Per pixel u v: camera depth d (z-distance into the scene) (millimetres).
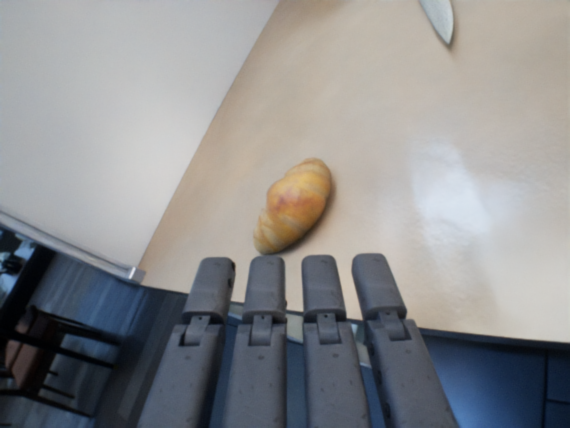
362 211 228
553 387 614
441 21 266
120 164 436
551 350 652
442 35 255
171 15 514
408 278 179
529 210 153
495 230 160
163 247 417
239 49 629
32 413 2415
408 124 242
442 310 158
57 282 4012
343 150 278
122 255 427
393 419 68
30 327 2016
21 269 1535
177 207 456
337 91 337
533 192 156
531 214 151
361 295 105
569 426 557
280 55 515
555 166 154
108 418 1640
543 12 207
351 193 244
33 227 336
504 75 205
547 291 131
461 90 224
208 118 558
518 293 138
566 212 140
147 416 67
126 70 450
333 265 115
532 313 130
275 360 81
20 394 1527
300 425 954
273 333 88
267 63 536
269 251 257
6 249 4743
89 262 378
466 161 193
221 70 589
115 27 440
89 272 3222
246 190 351
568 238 135
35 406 2443
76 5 398
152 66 483
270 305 98
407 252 188
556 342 121
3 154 331
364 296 103
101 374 1942
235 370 78
